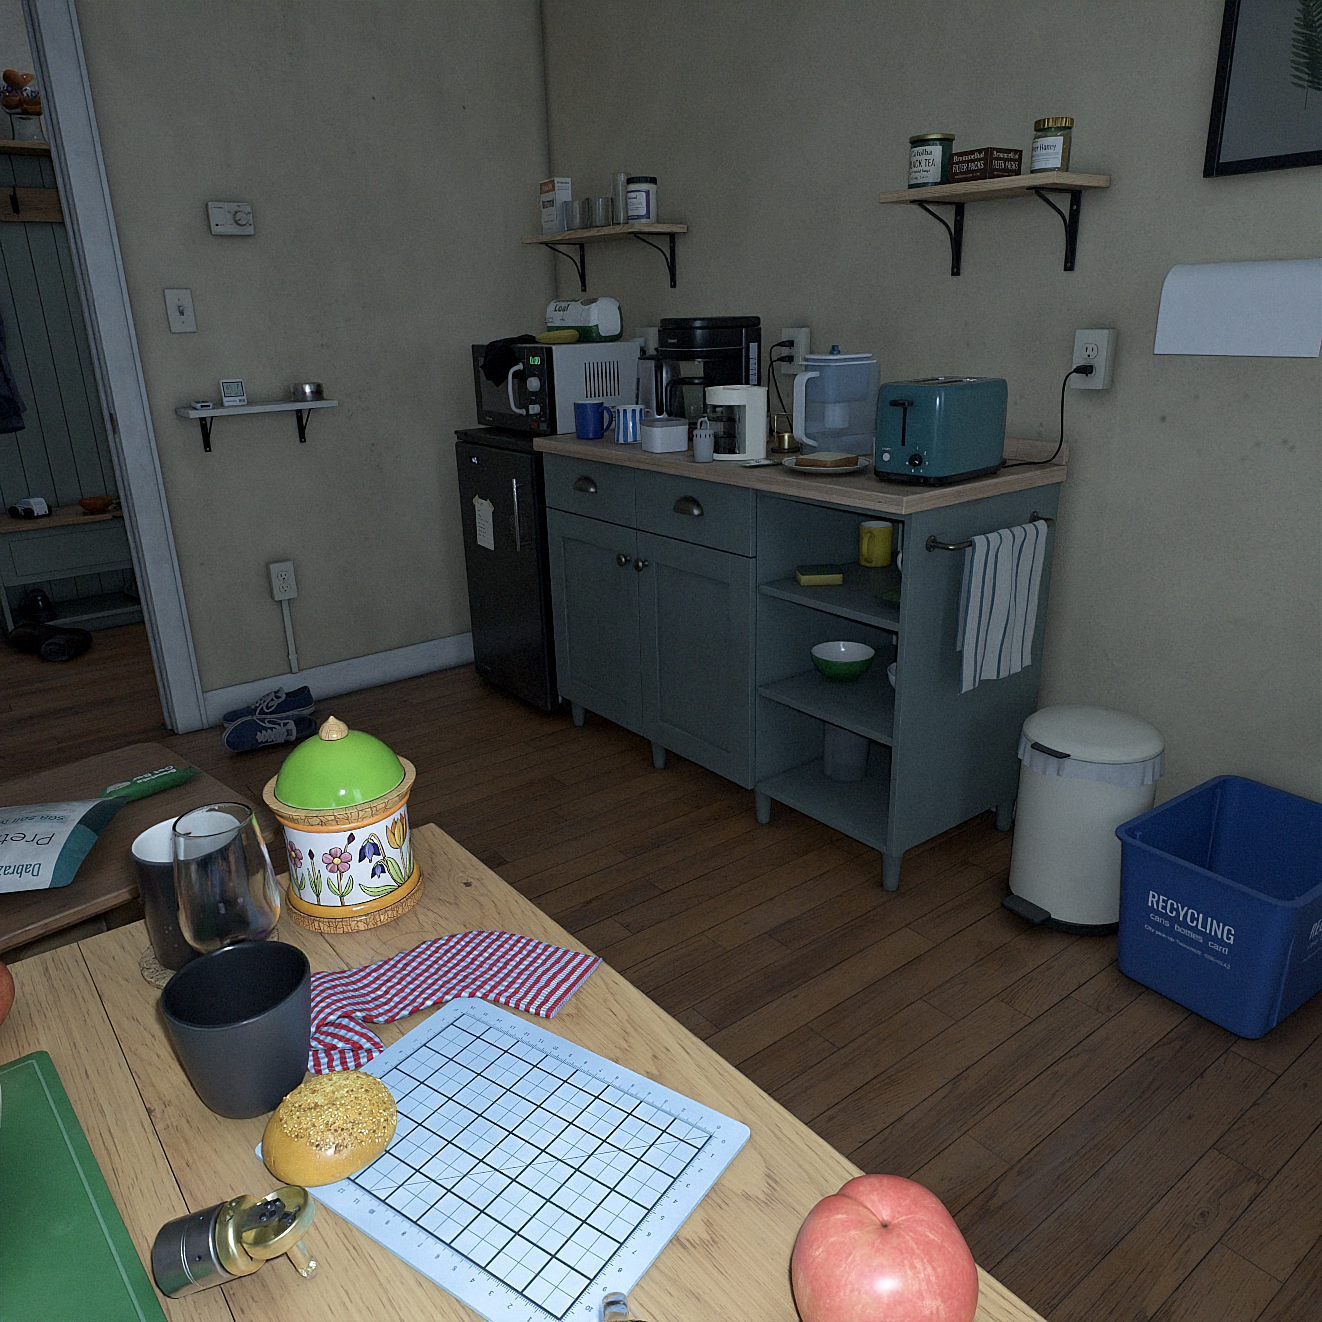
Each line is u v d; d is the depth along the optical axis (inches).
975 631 79.29
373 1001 28.55
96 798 47.71
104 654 153.23
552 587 116.97
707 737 100.43
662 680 104.34
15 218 154.30
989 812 99.79
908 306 95.58
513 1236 21.38
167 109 107.16
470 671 142.13
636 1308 19.92
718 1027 71.18
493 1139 23.89
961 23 85.18
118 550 162.93
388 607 136.54
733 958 78.62
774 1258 20.88
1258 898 64.50
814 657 93.23
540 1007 28.27
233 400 115.48
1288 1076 65.41
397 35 119.33
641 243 123.77
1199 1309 50.60
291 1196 20.87
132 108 105.25
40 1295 20.20
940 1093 64.77
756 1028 70.99
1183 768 84.40
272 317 118.61
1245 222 71.83
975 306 90.06
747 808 101.80
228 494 120.48
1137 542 83.21
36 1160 23.45
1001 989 74.33
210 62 108.48
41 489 165.75
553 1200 22.22
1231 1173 58.35
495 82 127.83
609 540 105.71
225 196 112.50
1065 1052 67.99
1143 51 74.57
